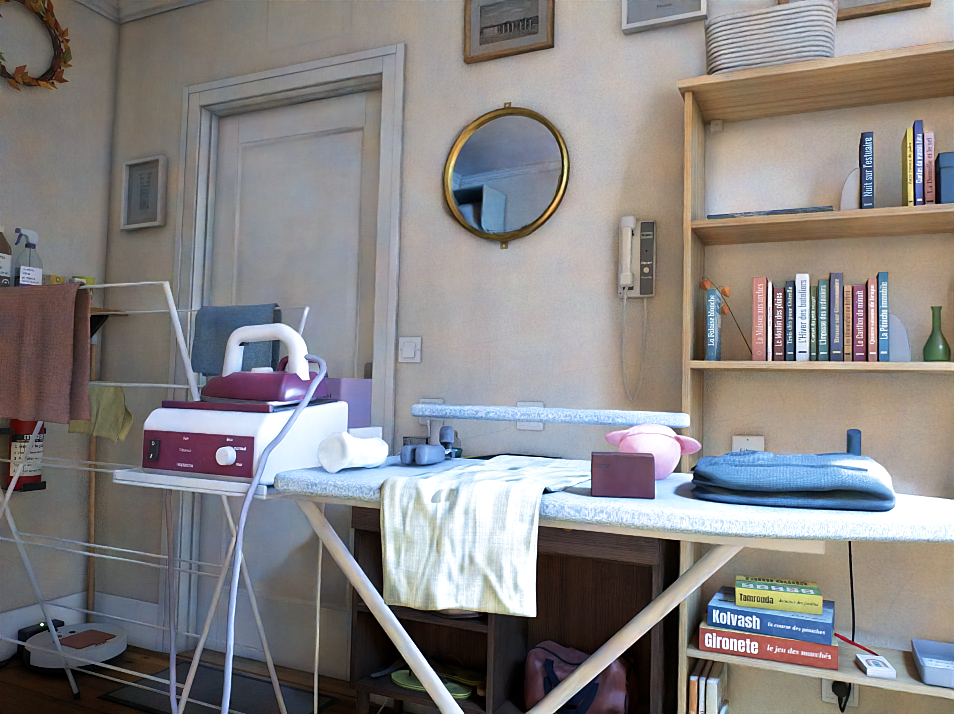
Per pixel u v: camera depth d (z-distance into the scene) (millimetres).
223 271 2871
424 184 2427
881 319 1649
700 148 1948
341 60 2579
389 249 2455
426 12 2464
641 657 2014
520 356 2250
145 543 2851
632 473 885
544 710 1075
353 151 2654
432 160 2420
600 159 2182
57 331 1688
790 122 1968
